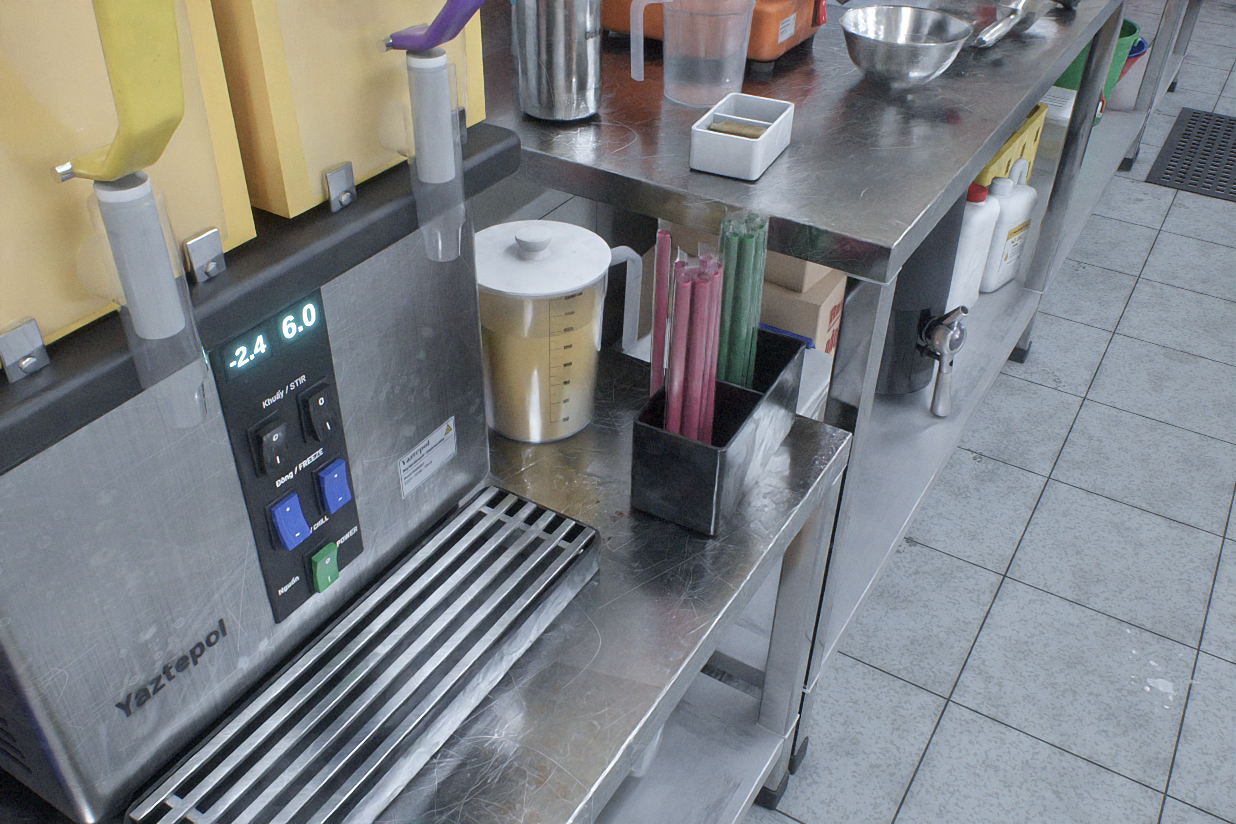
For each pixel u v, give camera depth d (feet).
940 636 5.485
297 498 2.411
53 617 1.970
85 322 1.740
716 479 3.032
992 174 7.368
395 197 2.186
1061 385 7.316
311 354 2.328
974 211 6.440
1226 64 12.823
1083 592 5.750
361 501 2.677
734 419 3.305
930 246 5.585
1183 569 5.902
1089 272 8.605
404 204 2.194
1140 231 9.208
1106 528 6.162
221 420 2.175
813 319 5.466
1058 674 5.297
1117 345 7.736
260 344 2.182
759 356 3.535
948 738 4.982
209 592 2.309
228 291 1.878
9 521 1.824
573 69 3.843
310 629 2.667
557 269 3.223
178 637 2.271
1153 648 5.440
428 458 2.871
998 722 5.059
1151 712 5.117
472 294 2.801
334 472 2.480
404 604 2.756
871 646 5.424
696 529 3.173
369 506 2.713
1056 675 5.292
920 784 4.782
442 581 2.985
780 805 4.687
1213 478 6.541
